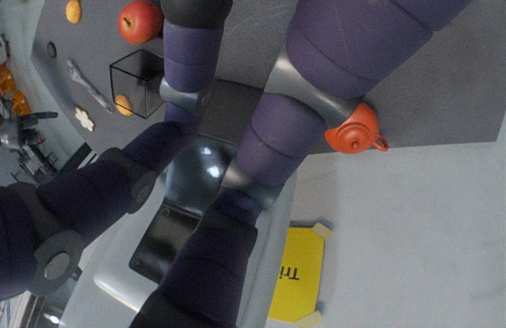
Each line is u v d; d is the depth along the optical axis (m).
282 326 0.196
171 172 0.182
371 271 0.198
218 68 0.265
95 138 0.546
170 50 0.054
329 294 0.203
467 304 0.080
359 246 0.231
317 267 0.235
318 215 0.298
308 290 0.217
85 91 0.385
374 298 0.171
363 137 0.201
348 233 0.253
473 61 0.098
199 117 0.088
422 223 0.198
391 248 0.204
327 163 0.369
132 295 0.118
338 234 0.259
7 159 3.260
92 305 0.108
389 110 0.220
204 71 0.064
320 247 0.254
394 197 0.252
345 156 0.361
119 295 0.117
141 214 0.165
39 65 0.349
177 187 0.179
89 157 1.632
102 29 0.243
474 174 0.177
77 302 0.105
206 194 0.176
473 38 0.078
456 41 0.101
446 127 0.187
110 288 0.119
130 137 0.470
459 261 0.126
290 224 0.309
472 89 0.123
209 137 0.188
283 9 0.178
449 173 0.214
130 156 0.063
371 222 0.246
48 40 0.271
